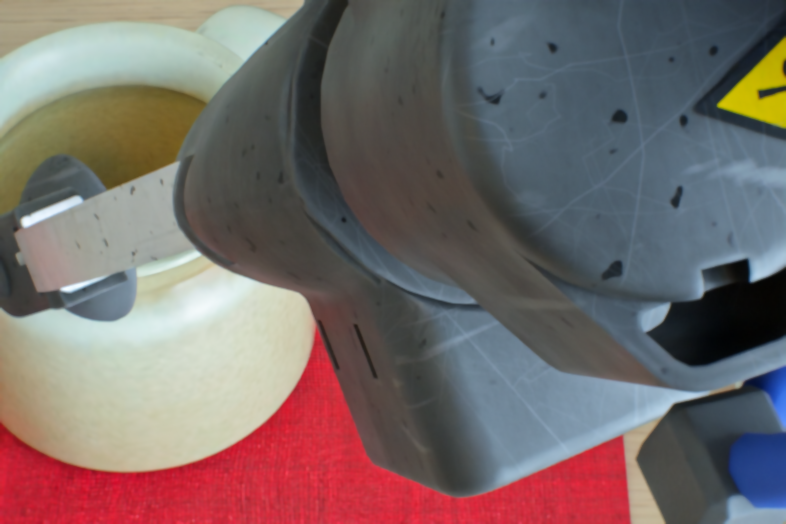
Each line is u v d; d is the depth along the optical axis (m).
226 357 0.541
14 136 0.570
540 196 0.183
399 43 0.198
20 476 0.571
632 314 0.191
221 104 0.274
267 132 0.251
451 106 0.182
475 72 0.181
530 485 0.568
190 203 0.282
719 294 0.216
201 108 0.577
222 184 0.266
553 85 0.183
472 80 0.181
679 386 0.192
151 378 0.533
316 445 0.577
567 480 0.568
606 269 0.184
